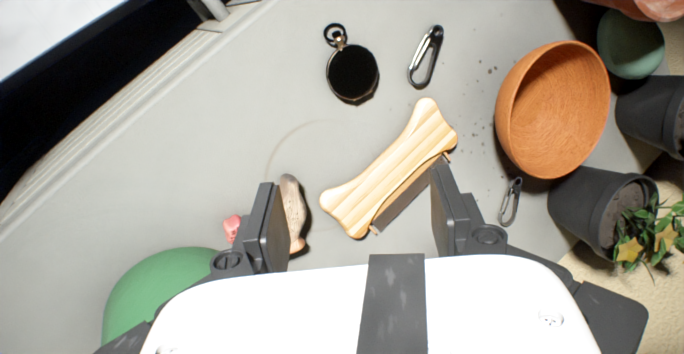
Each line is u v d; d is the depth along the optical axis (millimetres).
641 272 489
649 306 458
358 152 388
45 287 320
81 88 1065
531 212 492
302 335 98
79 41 917
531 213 493
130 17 1061
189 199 344
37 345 330
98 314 342
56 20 419
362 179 385
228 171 350
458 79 405
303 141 366
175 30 802
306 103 358
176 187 338
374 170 386
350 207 387
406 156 393
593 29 451
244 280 116
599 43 436
